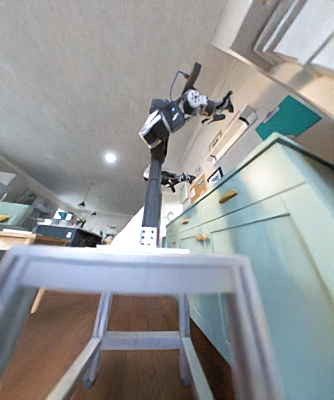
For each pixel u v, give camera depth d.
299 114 0.527
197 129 1.813
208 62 1.145
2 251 0.731
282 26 0.282
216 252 0.448
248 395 0.104
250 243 0.314
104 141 2.126
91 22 0.921
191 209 0.735
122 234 0.345
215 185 0.496
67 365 0.361
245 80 0.930
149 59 1.142
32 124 1.806
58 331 0.515
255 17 0.295
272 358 0.114
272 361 0.113
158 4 0.839
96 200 4.866
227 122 1.116
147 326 0.611
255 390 0.101
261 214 0.290
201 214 0.600
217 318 0.371
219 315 0.365
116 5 0.844
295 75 0.310
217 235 0.459
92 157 2.520
